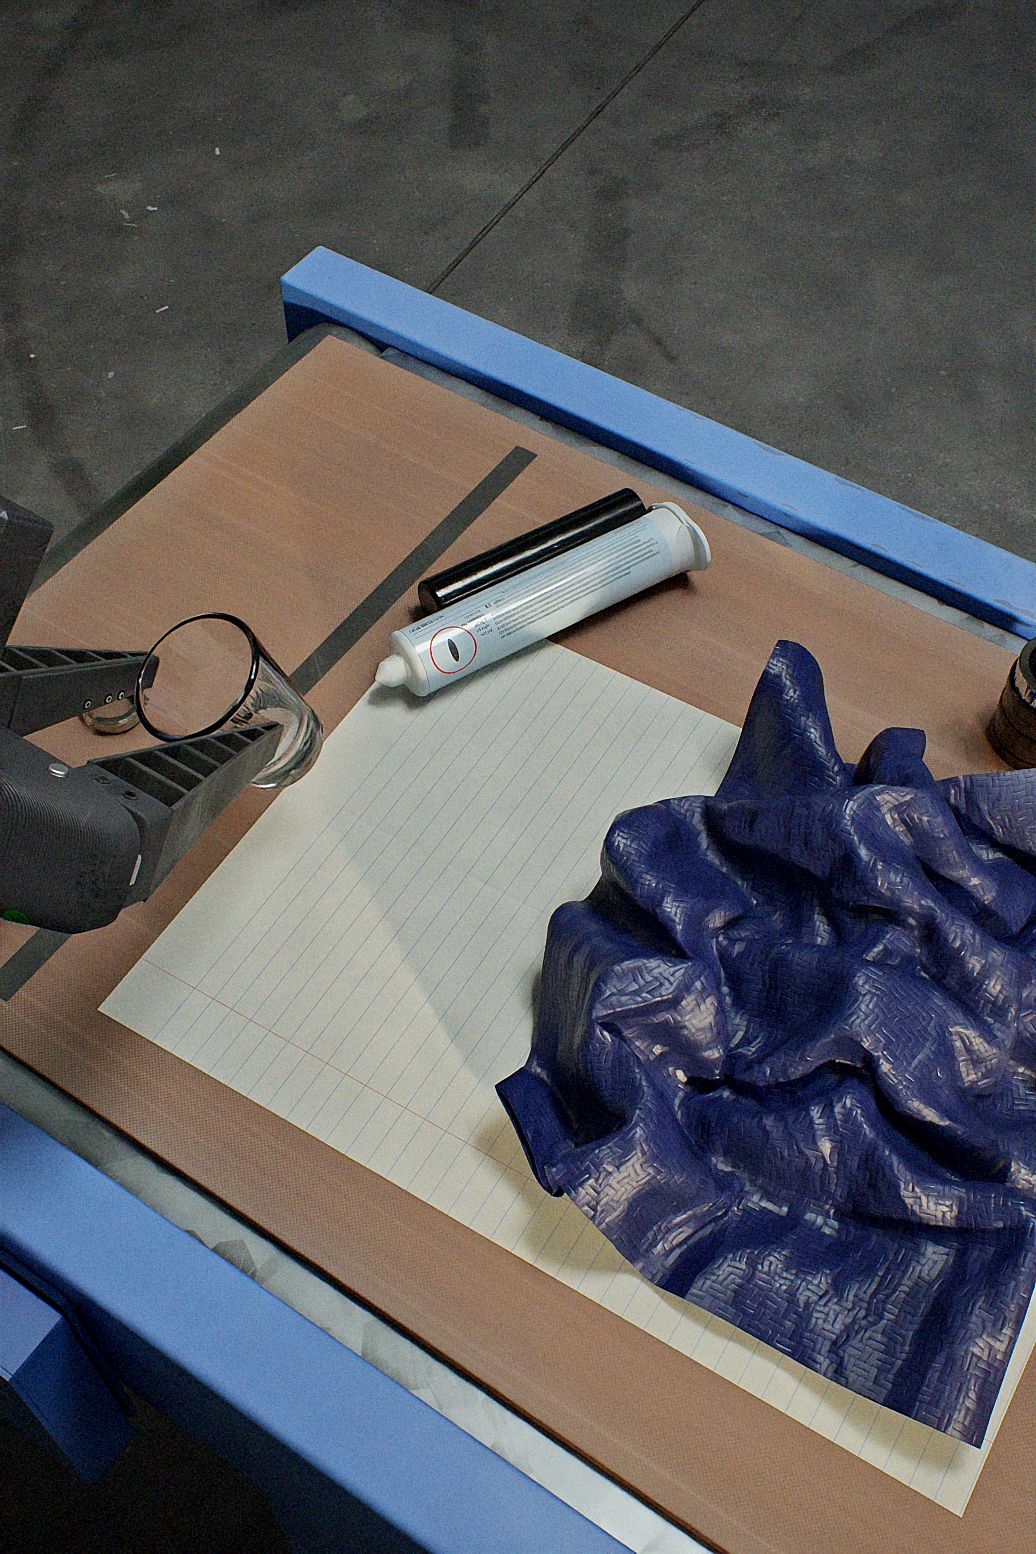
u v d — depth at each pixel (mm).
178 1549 1258
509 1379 542
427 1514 514
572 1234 570
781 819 599
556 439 807
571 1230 570
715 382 2018
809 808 591
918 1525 517
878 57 2424
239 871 655
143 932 639
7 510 426
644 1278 561
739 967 593
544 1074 601
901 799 586
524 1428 539
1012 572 743
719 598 739
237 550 755
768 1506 520
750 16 2486
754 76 2395
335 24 2471
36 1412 588
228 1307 551
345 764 685
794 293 2115
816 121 2332
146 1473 1290
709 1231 567
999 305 2102
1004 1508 520
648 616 732
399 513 769
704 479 782
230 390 2007
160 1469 1291
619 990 560
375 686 709
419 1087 601
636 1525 522
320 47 2436
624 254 2160
